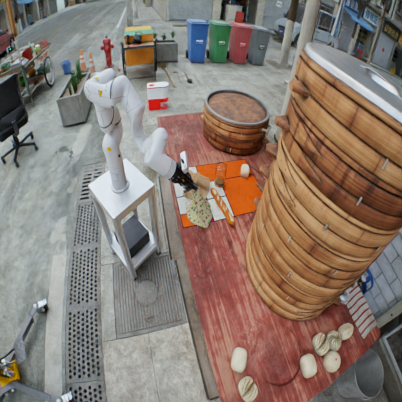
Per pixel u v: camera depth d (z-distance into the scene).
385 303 1.152
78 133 2.754
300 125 0.494
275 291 0.767
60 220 1.836
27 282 1.406
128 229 1.565
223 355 0.727
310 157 0.481
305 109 0.472
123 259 1.531
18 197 1.940
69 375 1.080
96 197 1.195
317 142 0.450
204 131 1.563
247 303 0.862
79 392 1.029
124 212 1.165
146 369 1.203
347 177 0.407
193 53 4.772
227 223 1.119
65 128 2.829
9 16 2.053
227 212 1.128
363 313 0.822
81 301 1.415
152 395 1.106
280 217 0.641
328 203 0.469
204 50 4.794
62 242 1.695
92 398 1.026
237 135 1.378
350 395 0.992
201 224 1.094
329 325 0.799
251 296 0.883
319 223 0.510
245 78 4.566
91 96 0.779
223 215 1.147
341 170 0.413
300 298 0.696
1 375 0.792
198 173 1.330
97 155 2.472
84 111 2.846
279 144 0.648
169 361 1.253
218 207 1.179
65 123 2.786
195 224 1.094
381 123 0.309
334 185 0.440
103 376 1.128
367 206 0.402
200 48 4.733
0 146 2.506
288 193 0.583
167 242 1.828
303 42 1.509
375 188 0.370
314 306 0.708
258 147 1.499
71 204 1.971
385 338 1.144
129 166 1.372
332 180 0.443
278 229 0.660
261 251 0.787
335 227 0.478
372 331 0.762
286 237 0.632
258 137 1.431
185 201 1.186
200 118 1.771
